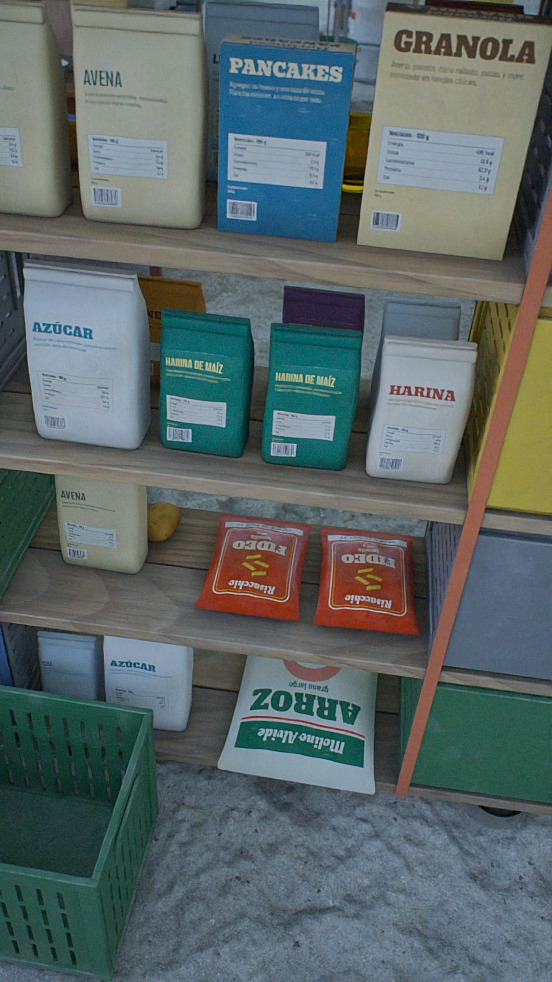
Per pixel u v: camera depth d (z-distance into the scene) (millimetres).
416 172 931
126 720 1398
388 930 1443
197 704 1657
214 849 1539
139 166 954
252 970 1382
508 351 995
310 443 1162
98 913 1202
